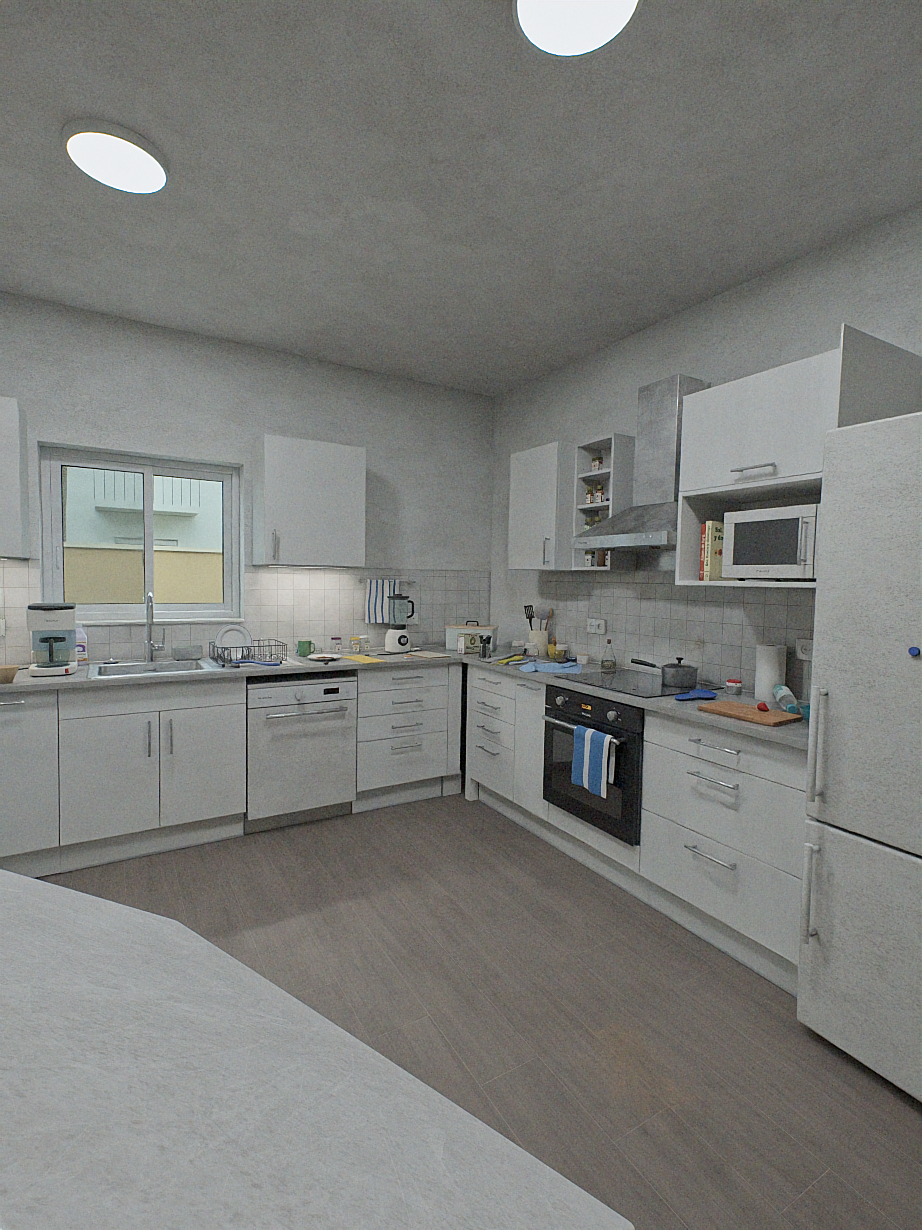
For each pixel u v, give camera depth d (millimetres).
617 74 1599
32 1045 334
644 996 1981
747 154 1886
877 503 1622
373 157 1922
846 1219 1317
